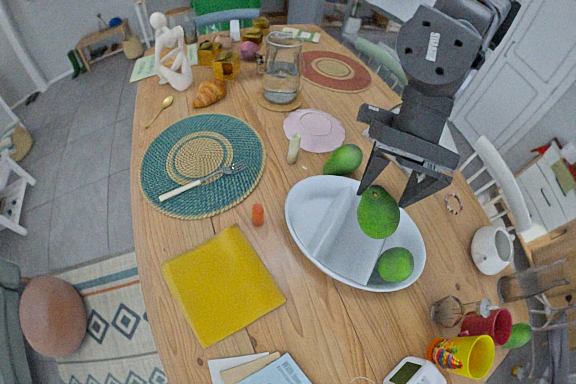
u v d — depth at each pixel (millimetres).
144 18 2053
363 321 357
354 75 726
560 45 512
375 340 338
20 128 1184
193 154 501
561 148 771
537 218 933
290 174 498
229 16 963
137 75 668
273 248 416
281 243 421
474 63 145
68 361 676
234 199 452
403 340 337
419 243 383
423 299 377
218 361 305
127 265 1031
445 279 398
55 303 638
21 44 1140
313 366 314
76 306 746
